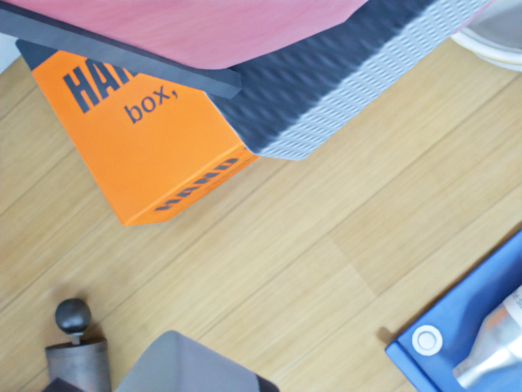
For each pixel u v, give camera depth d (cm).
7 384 59.2
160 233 56.7
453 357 51.9
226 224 55.7
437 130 52.7
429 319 52.2
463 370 49.8
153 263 56.8
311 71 22.5
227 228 55.7
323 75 22.4
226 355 55.7
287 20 18.8
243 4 16.6
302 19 19.5
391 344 51.8
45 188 58.5
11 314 59.1
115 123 50.9
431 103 52.7
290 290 54.8
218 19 16.7
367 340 53.7
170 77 19.1
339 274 54.1
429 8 22.0
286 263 54.8
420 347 52.3
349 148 53.9
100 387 55.1
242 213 55.4
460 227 52.4
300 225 54.6
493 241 52.0
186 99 49.9
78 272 58.0
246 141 22.9
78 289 58.0
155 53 17.8
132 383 6.0
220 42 18.2
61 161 58.2
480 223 52.1
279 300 54.9
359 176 53.7
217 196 55.8
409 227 53.1
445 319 52.0
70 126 51.5
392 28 22.1
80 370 54.6
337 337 54.1
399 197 53.2
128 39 16.2
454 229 52.5
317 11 19.4
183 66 19.3
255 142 22.9
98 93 51.1
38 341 58.7
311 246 54.4
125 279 57.2
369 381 53.7
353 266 53.9
